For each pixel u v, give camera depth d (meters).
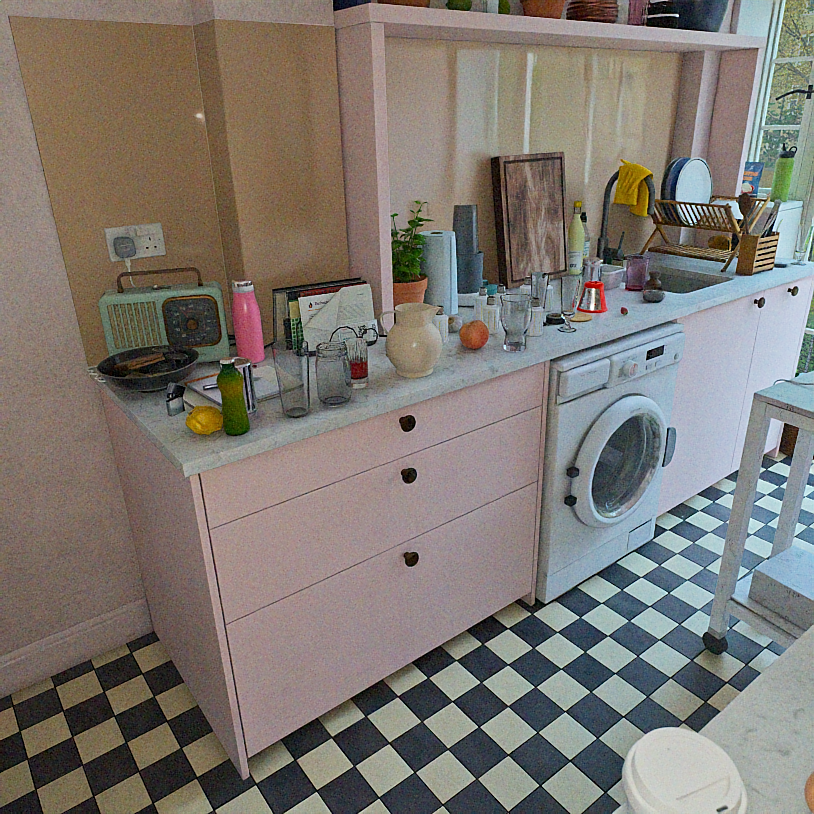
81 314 1.741
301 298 1.810
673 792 0.503
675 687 1.890
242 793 1.627
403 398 1.565
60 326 1.724
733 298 2.370
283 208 1.842
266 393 1.547
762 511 2.701
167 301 1.691
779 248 2.982
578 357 1.921
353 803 1.595
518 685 1.911
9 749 1.756
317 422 1.436
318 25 1.747
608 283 2.418
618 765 1.669
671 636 2.073
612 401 2.089
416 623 1.880
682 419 2.458
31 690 1.938
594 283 2.187
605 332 1.970
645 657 1.996
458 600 1.966
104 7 1.573
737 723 0.708
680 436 2.488
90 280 1.730
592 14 2.192
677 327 2.172
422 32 1.907
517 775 1.651
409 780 1.646
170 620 1.877
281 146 1.785
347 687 1.786
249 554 1.459
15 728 1.817
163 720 1.830
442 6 2.064
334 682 1.749
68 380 1.776
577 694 1.876
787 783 0.643
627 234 2.960
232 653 1.514
